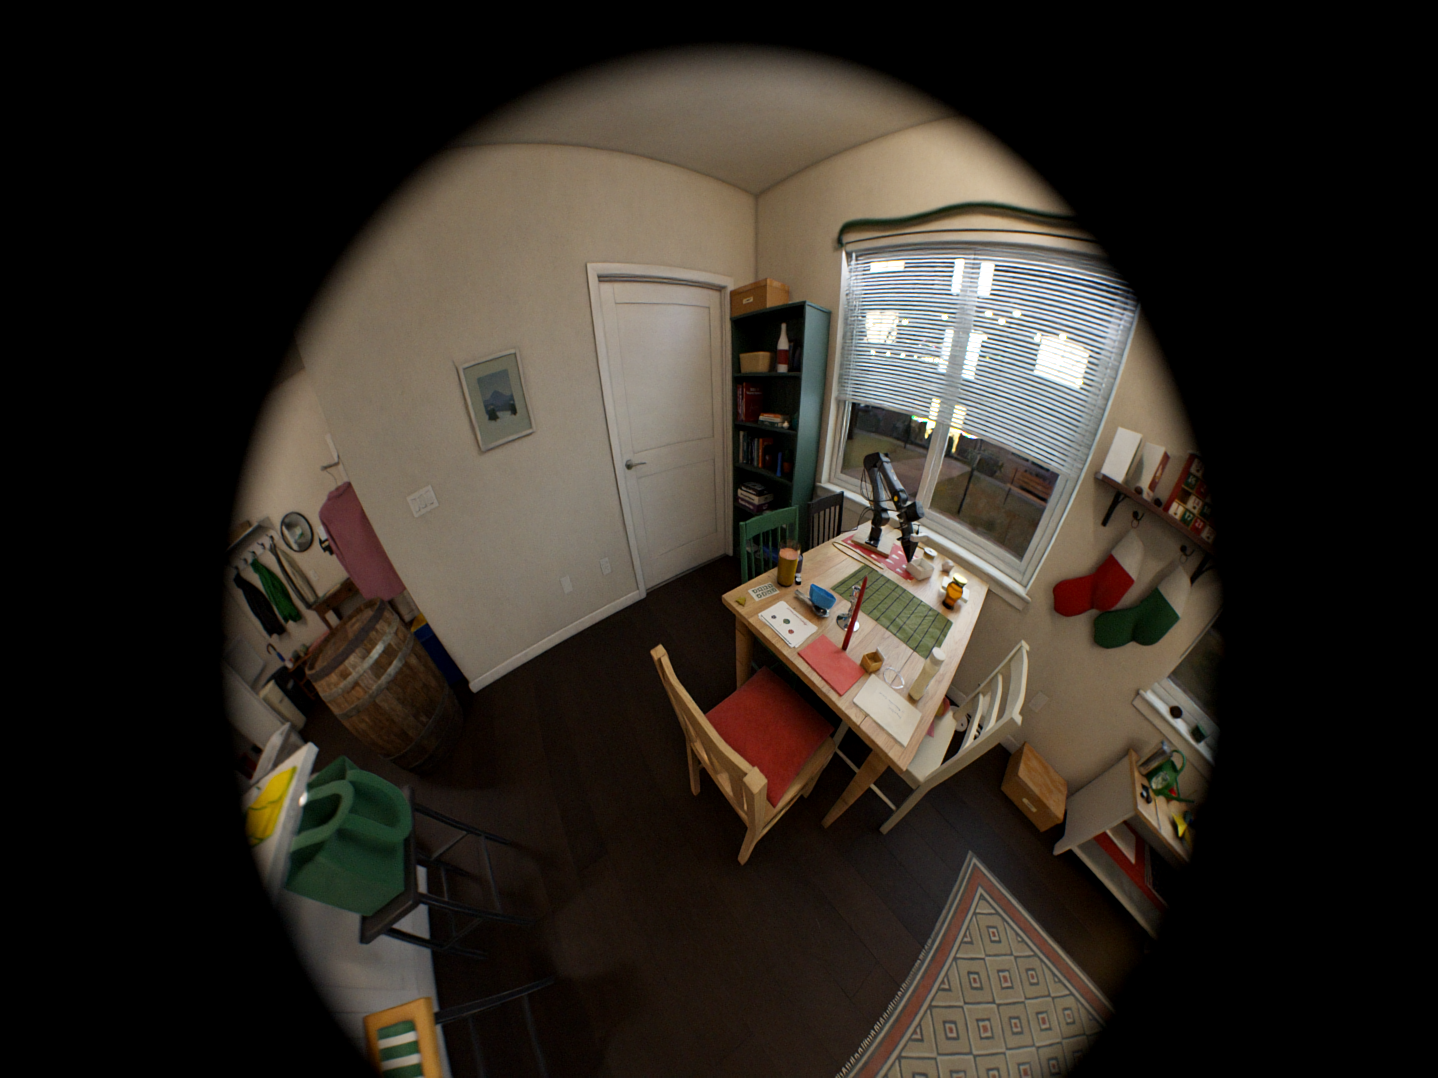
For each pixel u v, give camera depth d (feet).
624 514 6.165
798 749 2.742
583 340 3.765
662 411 5.658
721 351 5.577
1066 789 2.855
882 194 2.067
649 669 5.984
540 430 4.170
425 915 2.369
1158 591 1.317
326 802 1.131
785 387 5.643
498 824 3.648
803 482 6.009
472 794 3.918
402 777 3.854
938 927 2.556
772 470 6.654
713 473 7.405
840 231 2.911
